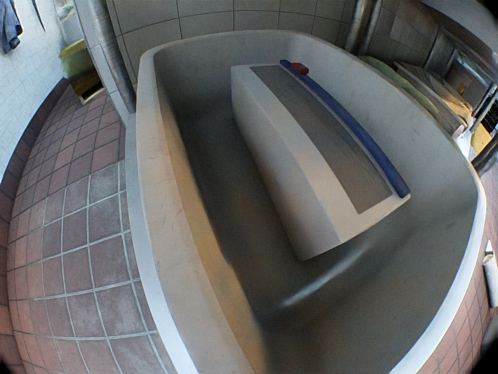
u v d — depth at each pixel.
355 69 0.260
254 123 0.257
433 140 0.168
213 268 0.096
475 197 0.095
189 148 0.326
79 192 0.561
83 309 0.326
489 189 0.538
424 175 0.197
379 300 0.119
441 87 0.486
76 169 0.627
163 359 0.287
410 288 0.097
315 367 0.077
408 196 0.144
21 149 0.621
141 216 0.263
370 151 0.173
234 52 0.332
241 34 0.304
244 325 0.090
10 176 0.494
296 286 0.206
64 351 0.206
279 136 0.189
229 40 0.307
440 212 0.162
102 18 0.196
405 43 0.614
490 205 0.457
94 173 0.616
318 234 0.157
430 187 0.188
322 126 0.197
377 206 0.139
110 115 0.839
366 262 0.215
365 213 0.136
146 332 0.329
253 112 0.248
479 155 0.222
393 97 0.213
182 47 0.282
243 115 0.301
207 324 0.061
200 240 0.099
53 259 0.395
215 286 0.079
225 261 0.166
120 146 0.694
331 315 0.153
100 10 0.179
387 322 0.080
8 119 0.469
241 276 0.210
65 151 0.698
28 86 0.645
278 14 0.402
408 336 0.050
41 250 0.402
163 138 0.123
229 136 0.354
